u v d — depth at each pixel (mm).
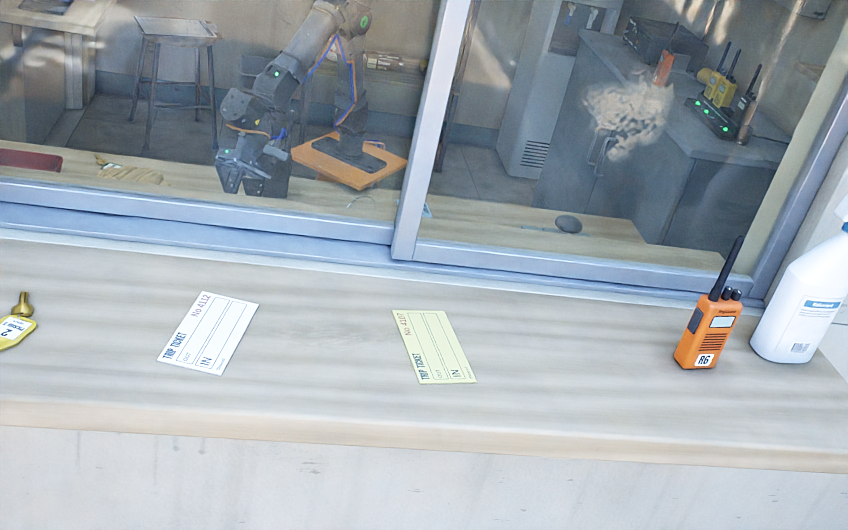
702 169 2360
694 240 2492
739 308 1113
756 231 1394
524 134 3987
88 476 1328
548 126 3980
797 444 1065
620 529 1575
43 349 924
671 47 2719
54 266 1057
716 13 3129
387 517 1472
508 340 1127
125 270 1081
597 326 1204
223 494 1389
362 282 1173
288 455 1360
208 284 1093
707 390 1125
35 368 897
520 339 1135
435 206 1999
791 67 2649
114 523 1392
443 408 981
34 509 1351
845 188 1214
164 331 994
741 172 2383
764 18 2821
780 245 1298
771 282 1336
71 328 964
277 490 1400
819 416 1128
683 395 1104
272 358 993
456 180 3962
